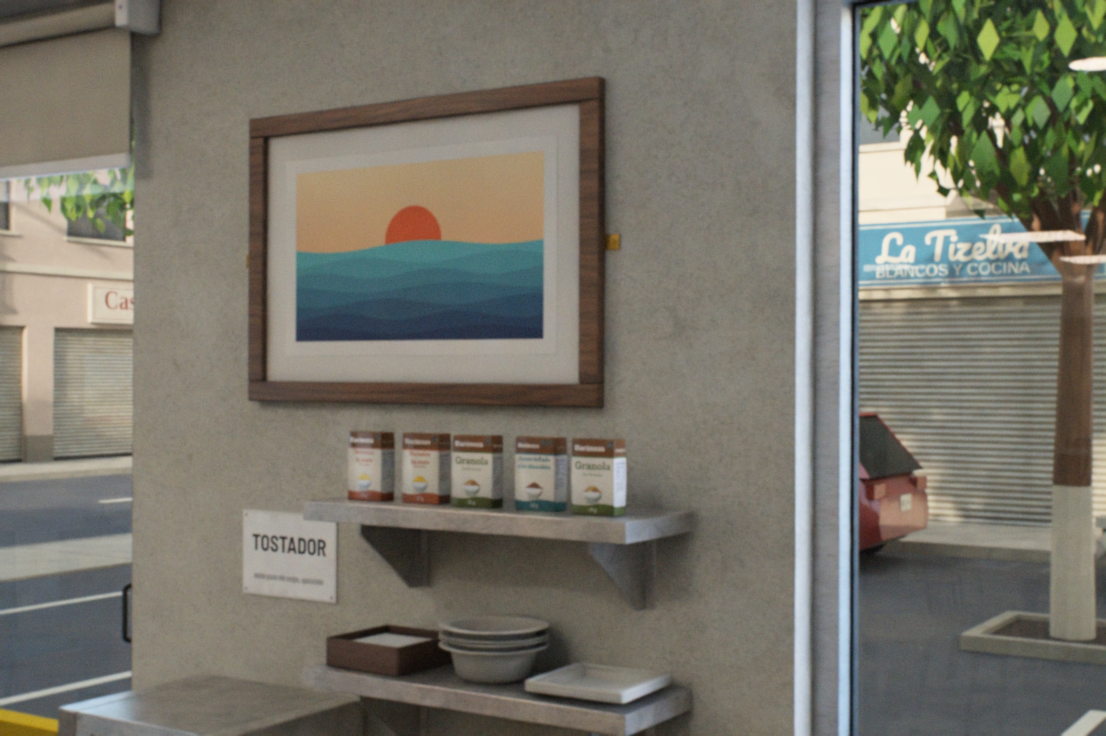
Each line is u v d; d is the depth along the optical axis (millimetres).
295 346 2543
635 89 2193
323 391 2493
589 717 2000
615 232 2211
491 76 2336
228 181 2649
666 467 2162
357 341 2467
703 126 2132
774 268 2070
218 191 2662
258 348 2574
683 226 2149
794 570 2052
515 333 2294
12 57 2911
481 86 2346
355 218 2471
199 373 2687
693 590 2137
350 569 2490
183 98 2712
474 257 2337
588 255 2209
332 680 2249
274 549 2580
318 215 2515
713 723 2119
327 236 2504
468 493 2177
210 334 2672
